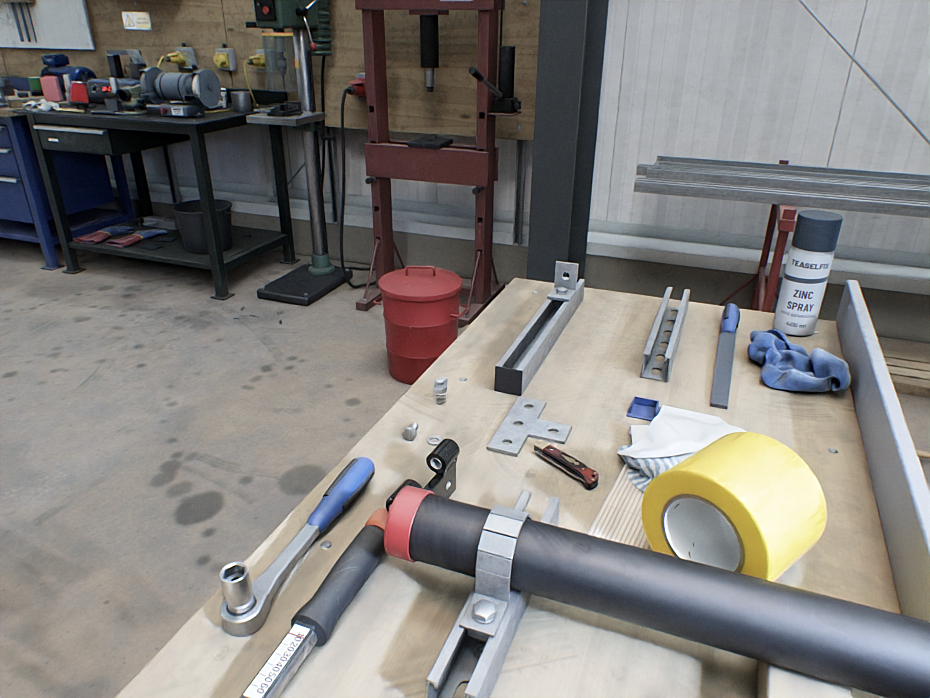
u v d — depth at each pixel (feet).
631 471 2.682
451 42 11.103
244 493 7.200
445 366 3.512
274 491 7.232
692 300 11.613
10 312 11.483
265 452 7.871
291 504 7.042
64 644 5.475
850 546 2.337
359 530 2.398
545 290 4.479
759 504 1.902
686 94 10.924
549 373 3.449
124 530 6.679
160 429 8.293
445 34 11.085
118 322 11.134
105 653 5.400
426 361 9.125
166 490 7.239
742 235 11.489
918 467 2.299
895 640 1.593
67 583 6.058
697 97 10.886
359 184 13.765
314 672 1.882
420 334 8.923
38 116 11.910
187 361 9.906
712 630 1.711
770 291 8.206
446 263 13.054
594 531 2.379
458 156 10.526
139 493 7.192
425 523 1.970
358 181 13.745
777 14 10.047
